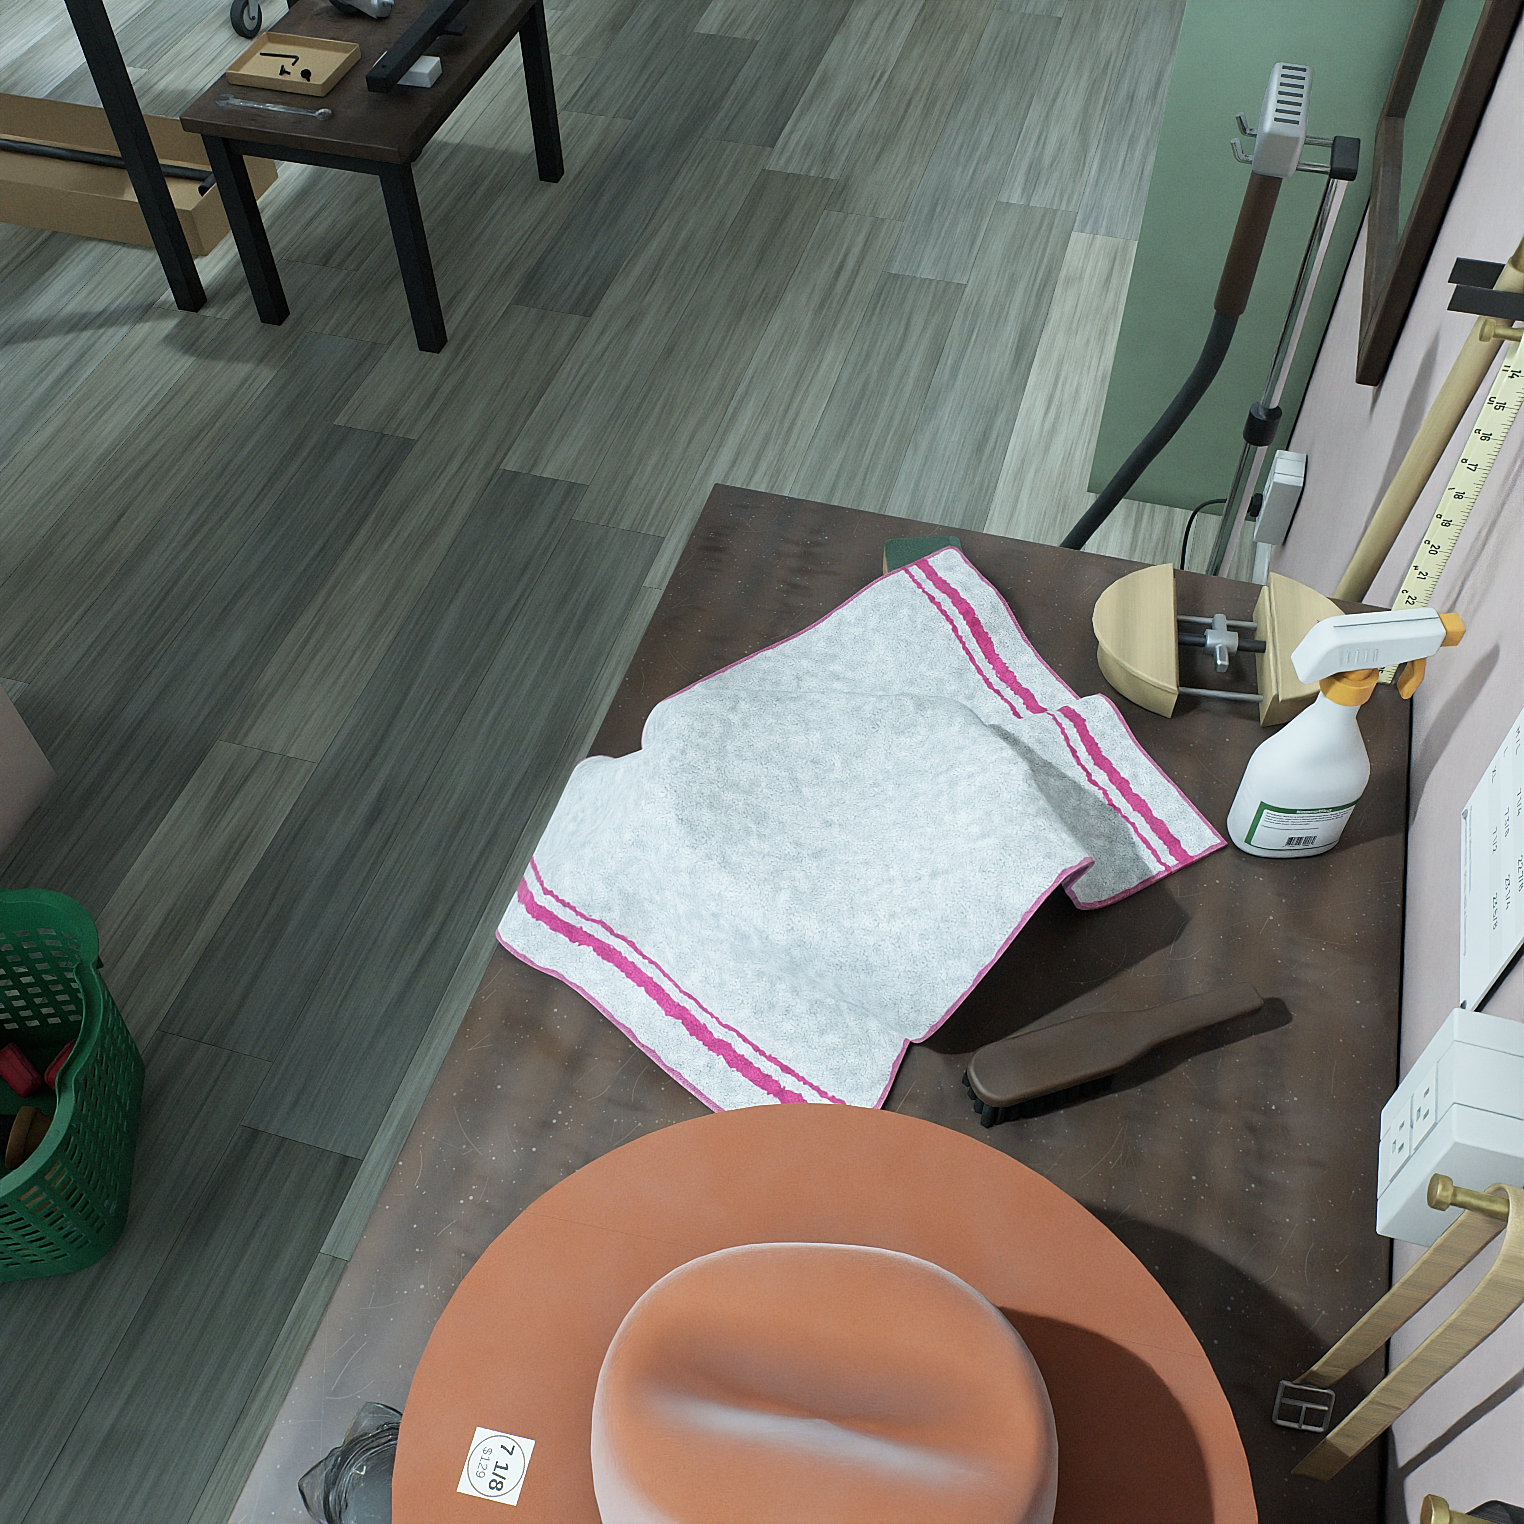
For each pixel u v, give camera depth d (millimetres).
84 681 2475
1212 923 1070
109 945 2156
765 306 3093
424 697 2441
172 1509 1690
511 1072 1006
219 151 2784
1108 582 1284
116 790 2332
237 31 3809
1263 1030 1016
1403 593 1136
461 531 2685
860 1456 588
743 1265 627
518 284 3156
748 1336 615
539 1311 725
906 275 3153
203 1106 1996
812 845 1004
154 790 2330
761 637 1251
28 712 2435
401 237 2814
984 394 2902
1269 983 1039
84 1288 1847
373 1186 1923
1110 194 3332
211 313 3110
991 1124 973
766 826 1006
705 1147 774
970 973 957
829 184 3377
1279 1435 856
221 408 2915
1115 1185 950
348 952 2142
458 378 2961
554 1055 1013
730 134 3519
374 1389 880
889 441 2820
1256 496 2274
